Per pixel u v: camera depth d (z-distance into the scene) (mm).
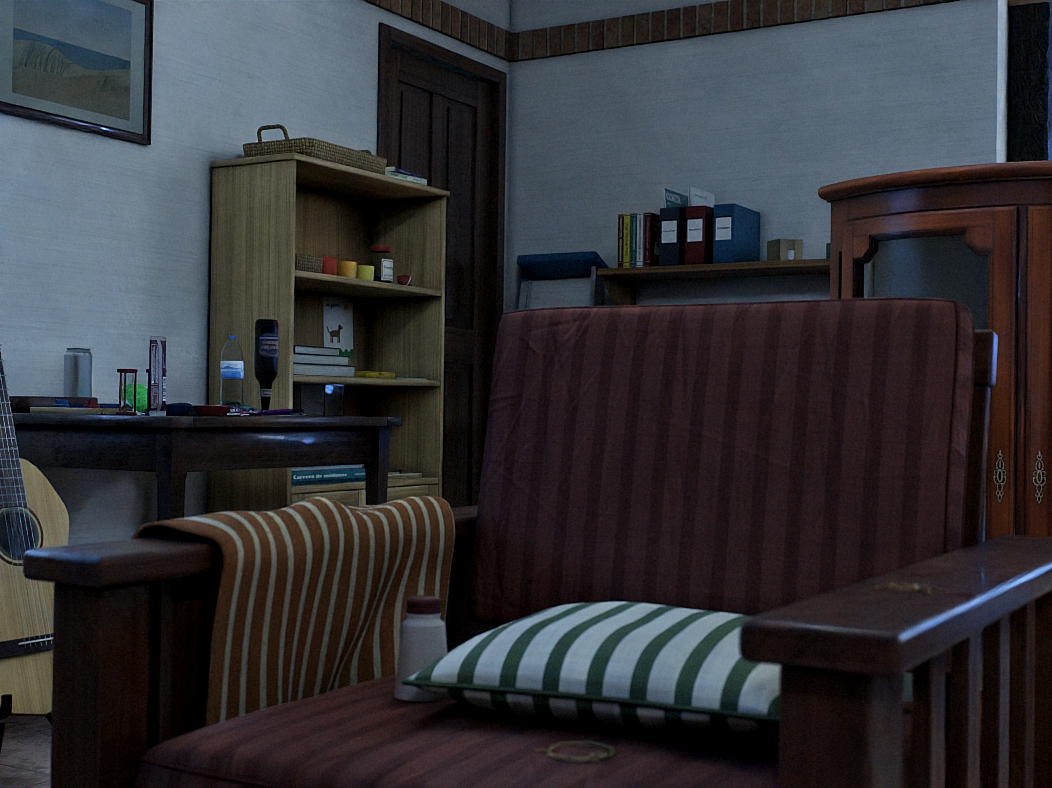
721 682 1293
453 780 1213
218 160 4006
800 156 4759
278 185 3823
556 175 5259
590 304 5033
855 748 976
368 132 4611
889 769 1009
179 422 2779
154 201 3794
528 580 1810
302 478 3869
